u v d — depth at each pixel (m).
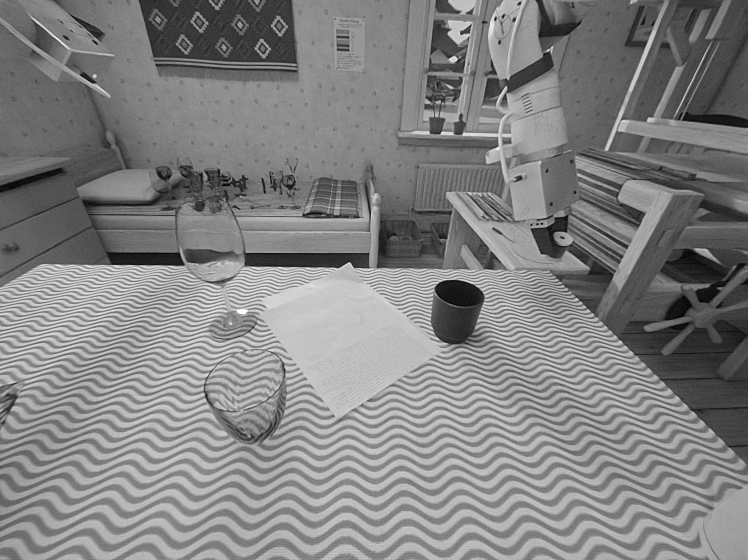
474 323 0.522
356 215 1.878
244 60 2.123
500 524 0.323
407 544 0.306
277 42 2.076
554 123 0.441
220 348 0.518
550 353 0.536
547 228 0.498
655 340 1.719
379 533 0.312
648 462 0.383
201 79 2.173
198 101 2.240
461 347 0.541
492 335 0.570
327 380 0.469
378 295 0.663
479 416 0.428
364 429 0.406
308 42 2.103
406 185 2.658
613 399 0.460
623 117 1.730
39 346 0.508
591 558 0.302
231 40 2.061
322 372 0.482
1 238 1.214
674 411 0.446
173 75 2.150
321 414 0.422
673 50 1.653
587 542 0.312
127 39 2.034
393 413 0.427
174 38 2.037
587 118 2.470
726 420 1.307
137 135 2.329
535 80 0.430
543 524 0.324
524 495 0.347
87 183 1.894
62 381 0.452
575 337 0.574
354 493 0.342
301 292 0.663
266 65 2.143
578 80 2.326
